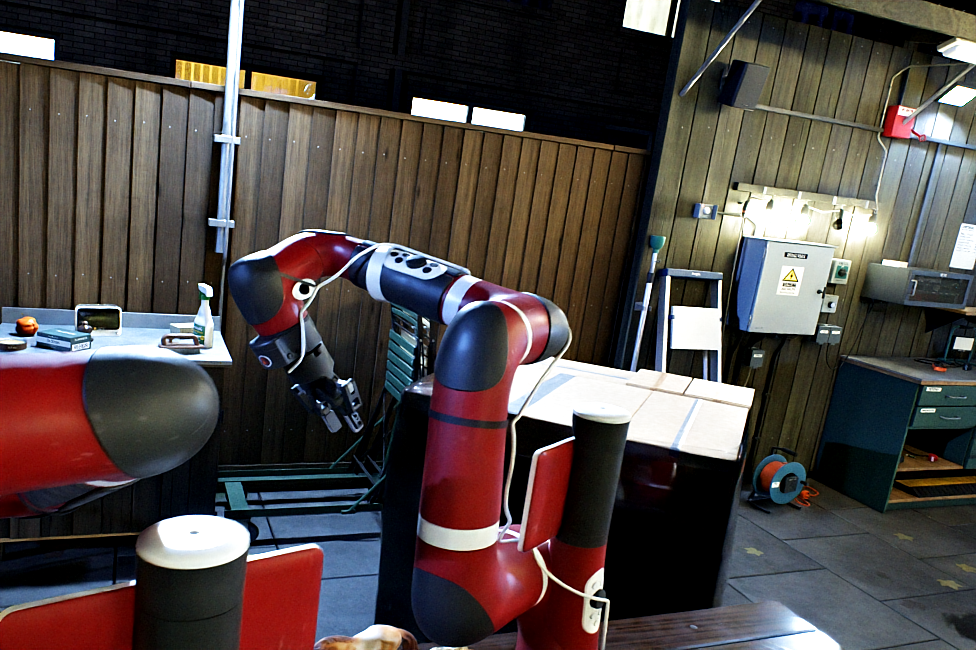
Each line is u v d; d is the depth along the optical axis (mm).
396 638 1326
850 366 4804
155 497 3074
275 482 3863
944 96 4559
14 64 3040
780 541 3989
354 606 2929
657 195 4089
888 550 4036
